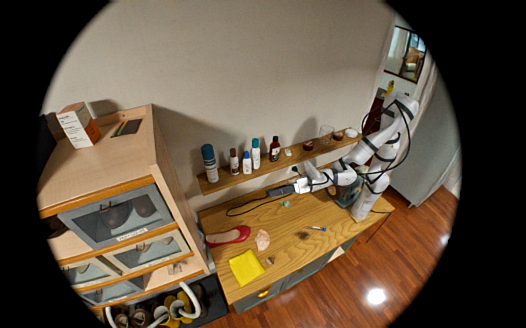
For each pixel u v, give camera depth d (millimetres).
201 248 828
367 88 1057
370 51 892
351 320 1313
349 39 798
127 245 488
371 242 1817
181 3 489
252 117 846
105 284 557
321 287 1537
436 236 1764
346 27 753
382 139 621
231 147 899
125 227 510
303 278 1480
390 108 602
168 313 1257
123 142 501
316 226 1047
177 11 499
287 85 820
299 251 943
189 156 830
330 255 1339
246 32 617
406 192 2085
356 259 1700
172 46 553
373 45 875
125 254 624
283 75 782
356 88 1017
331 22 713
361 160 667
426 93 1452
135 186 390
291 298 1487
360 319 1307
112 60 502
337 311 1380
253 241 994
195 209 1060
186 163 846
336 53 819
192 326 1334
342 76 920
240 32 610
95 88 524
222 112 769
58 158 458
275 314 1400
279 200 1195
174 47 557
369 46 869
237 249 963
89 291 559
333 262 1697
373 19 775
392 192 2298
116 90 557
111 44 476
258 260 917
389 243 1788
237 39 621
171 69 593
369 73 987
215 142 843
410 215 2017
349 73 927
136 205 526
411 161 1936
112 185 377
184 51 577
